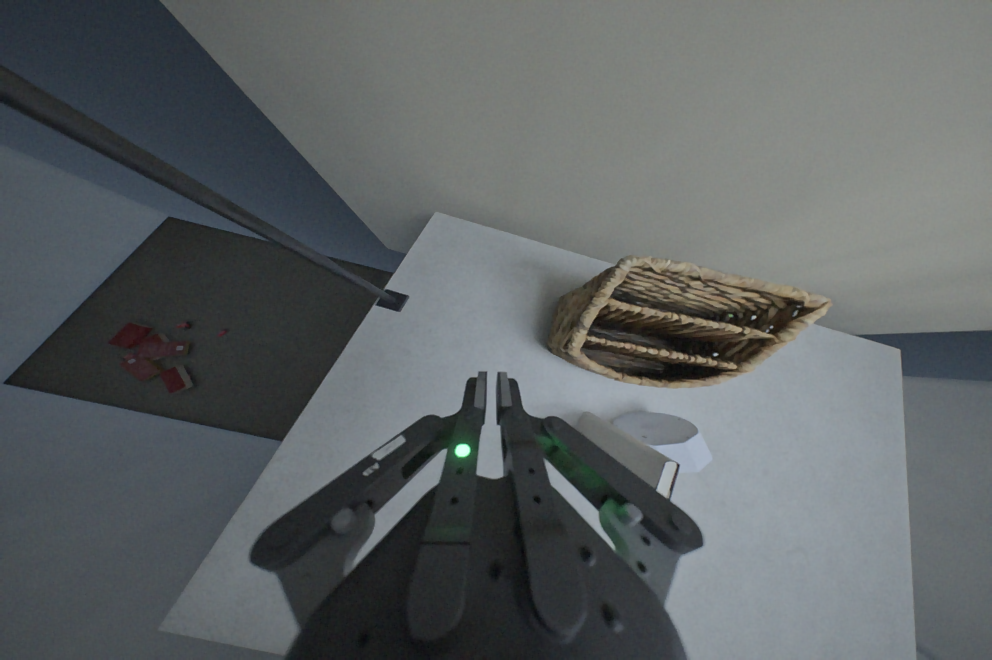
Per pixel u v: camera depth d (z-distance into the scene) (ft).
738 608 1.406
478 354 1.598
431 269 1.710
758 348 1.176
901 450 1.791
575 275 1.837
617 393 1.644
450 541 0.165
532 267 1.810
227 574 1.182
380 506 0.244
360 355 1.509
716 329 1.166
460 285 1.706
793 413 1.763
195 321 4.095
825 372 1.884
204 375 3.912
